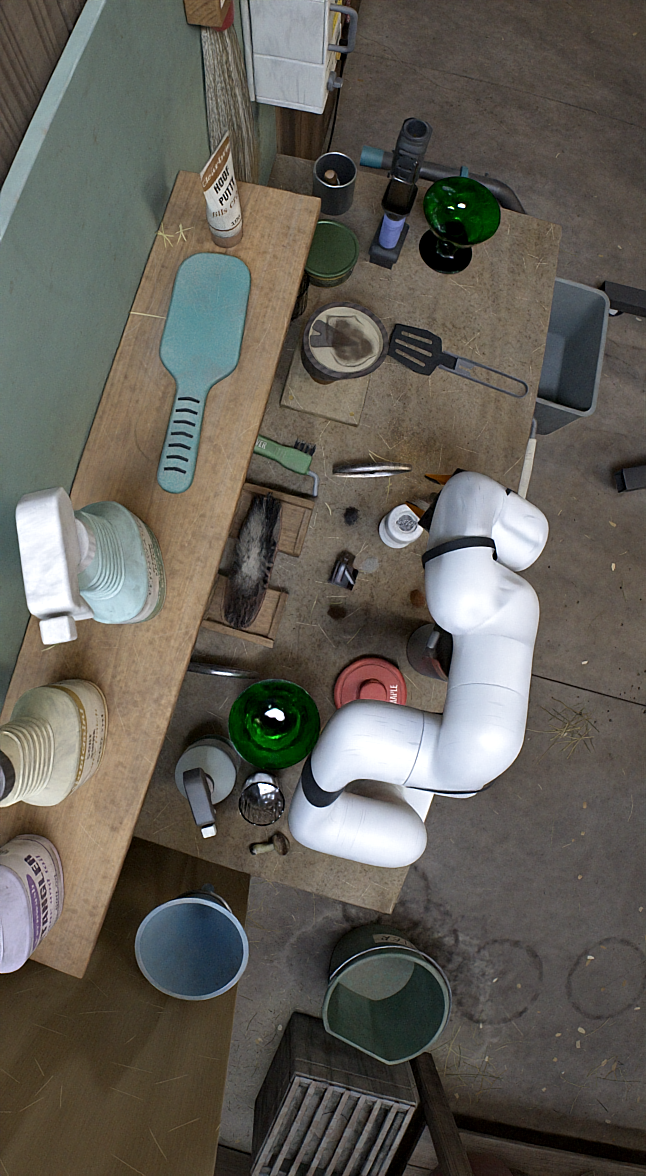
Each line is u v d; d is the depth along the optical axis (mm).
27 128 444
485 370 1147
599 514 1883
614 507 1878
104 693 649
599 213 2018
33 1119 489
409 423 1155
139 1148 485
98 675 653
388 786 953
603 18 2122
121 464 681
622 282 1972
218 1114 551
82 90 462
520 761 1814
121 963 802
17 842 605
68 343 581
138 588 544
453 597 655
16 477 557
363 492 1150
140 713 641
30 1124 482
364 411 1170
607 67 2090
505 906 1749
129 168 593
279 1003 1805
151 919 760
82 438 682
